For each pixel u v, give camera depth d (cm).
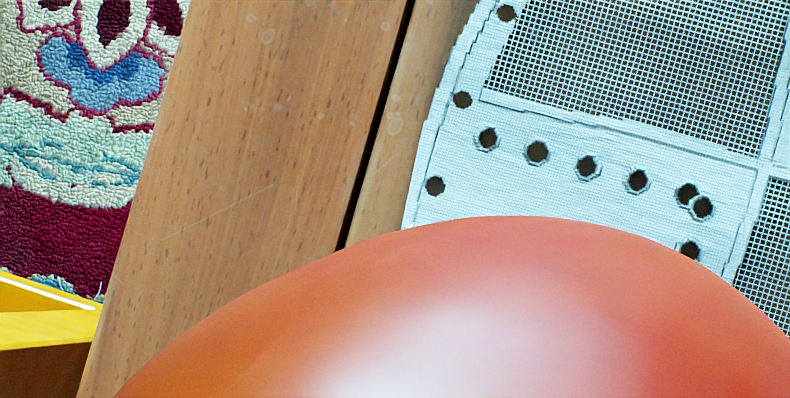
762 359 12.4
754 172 46.8
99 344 49.1
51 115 101.9
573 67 47.8
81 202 101.5
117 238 101.2
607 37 47.4
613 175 47.3
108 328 49.1
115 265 49.2
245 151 48.8
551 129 47.5
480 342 11.3
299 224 48.5
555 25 47.9
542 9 48.0
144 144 101.2
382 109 49.2
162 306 48.9
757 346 12.5
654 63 47.5
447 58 48.3
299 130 48.7
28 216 101.9
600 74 47.7
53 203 101.7
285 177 48.6
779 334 13.2
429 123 48.0
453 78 47.9
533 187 47.6
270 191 48.7
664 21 47.6
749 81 47.2
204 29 49.1
